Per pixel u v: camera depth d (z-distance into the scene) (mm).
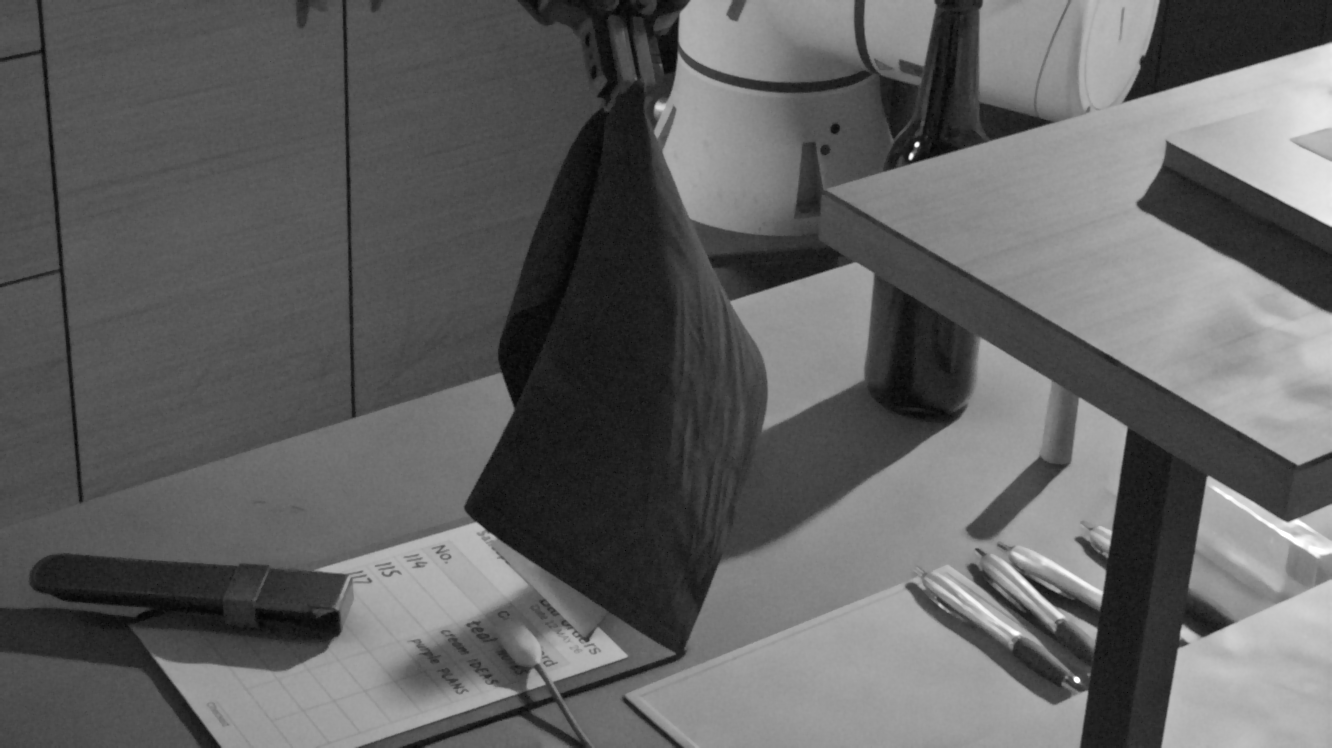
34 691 1279
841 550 1420
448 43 2923
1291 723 1106
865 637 1346
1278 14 3810
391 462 1481
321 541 1407
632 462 1125
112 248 2771
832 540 1429
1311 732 1101
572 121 3082
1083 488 1487
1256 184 971
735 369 1180
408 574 1375
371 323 3029
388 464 1479
